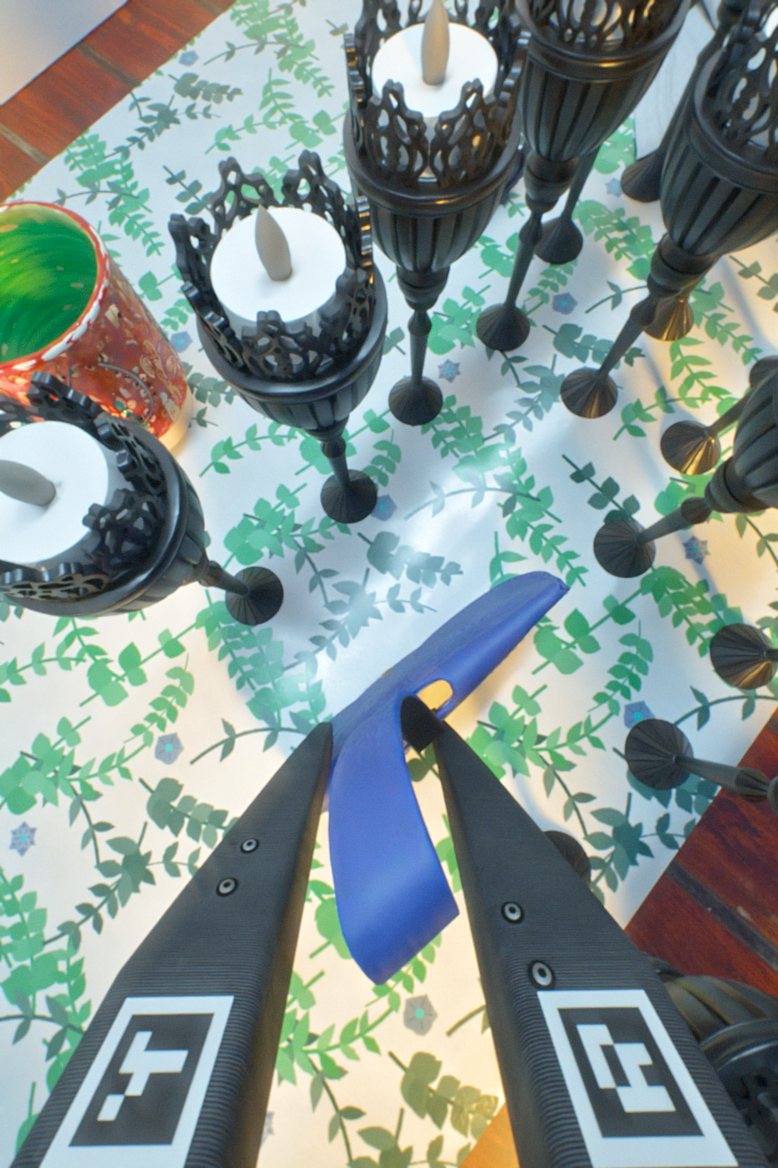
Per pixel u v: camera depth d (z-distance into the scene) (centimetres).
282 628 22.2
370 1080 18.2
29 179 29.2
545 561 22.2
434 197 11.4
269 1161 17.8
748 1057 7.5
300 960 19.2
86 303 21.5
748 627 20.7
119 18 31.9
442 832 19.9
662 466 22.9
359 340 10.6
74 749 21.5
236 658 22.0
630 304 24.9
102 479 9.0
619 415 23.5
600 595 21.7
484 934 6.5
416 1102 18.0
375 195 11.9
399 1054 18.3
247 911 6.4
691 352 24.1
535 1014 5.0
